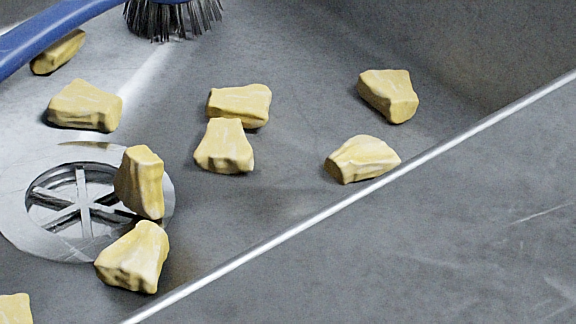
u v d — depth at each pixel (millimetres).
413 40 651
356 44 676
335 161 581
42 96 622
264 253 306
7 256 536
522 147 345
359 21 677
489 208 325
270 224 563
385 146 594
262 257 305
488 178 334
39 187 572
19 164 579
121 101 604
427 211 322
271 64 657
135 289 523
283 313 291
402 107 621
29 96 621
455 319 294
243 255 305
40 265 533
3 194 563
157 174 544
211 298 293
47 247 539
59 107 596
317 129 618
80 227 560
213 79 643
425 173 333
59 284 525
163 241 535
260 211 569
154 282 519
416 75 655
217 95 611
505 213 324
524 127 352
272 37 676
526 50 597
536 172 337
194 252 546
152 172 543
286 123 620
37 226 549
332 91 643
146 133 606
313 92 641
